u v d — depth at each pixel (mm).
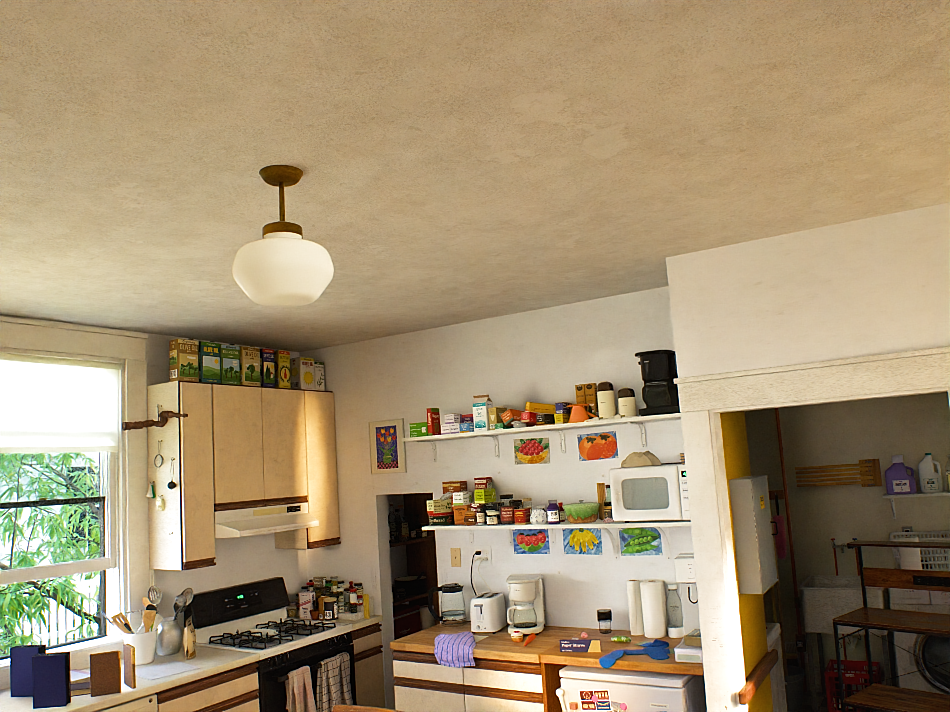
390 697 4916
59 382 3995
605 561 4170
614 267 3632
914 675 4629
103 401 4201
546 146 2174
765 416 5906
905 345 2945
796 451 5761
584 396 4169
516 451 4522
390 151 2140
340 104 1843
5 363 3762
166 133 1927
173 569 4158
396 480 4979
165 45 1531
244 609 4672
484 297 4112
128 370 4320
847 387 3028
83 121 1825
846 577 5460
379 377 5126
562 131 2079
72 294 3465
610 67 1745
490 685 3826
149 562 4276
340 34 1542
